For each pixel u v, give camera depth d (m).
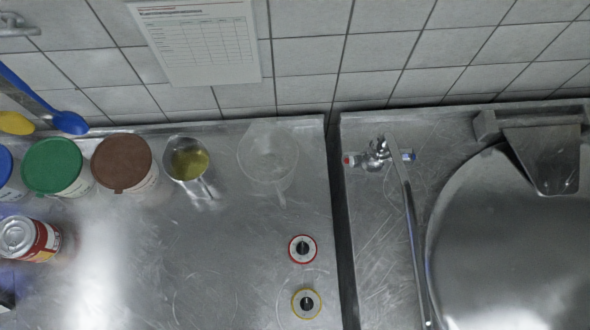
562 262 0.952
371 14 0.784
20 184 1.082
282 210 1.107
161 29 0.787
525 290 0.936
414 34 0.855
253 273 1.057
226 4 0.732
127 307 1.035
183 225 1.097
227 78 0.973
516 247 0.966
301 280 1.051
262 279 1.052
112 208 1.113
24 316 1.031
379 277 1.003
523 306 0.927
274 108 1.145
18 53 0.838
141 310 1.032
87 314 1.031
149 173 1.054
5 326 1.024
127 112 1.114
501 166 1.048
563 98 1.195
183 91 1.023
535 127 1.057
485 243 0.978
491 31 0.860
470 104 1.199
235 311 1.029
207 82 0.985
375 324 0.970
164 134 1.176
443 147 1.104
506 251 0.965
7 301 1.040
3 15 0.717
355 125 1.126
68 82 0.951
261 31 0.814
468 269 0.966
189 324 1.021
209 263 1.066
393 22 0.812
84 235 1.092
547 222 0.983
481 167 1.051
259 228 1.092
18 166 1.070
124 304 1.037
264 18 0.777
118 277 1.058
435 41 0.882
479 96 1.152
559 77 1.072
